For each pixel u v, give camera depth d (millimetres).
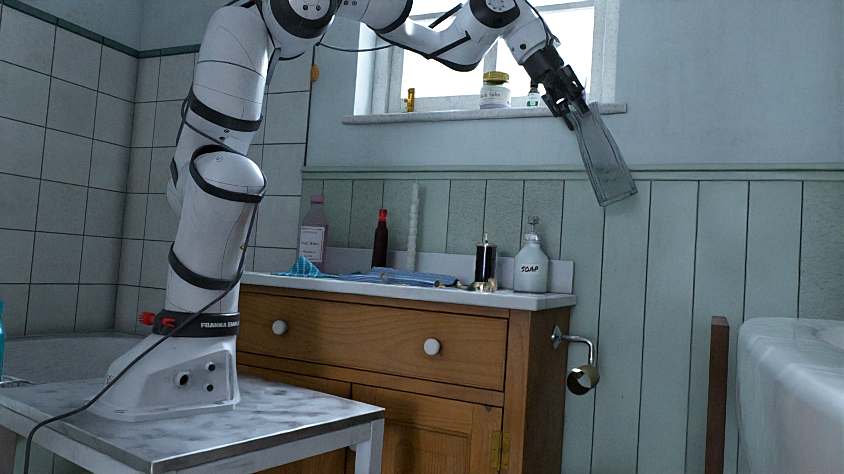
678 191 1329
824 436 127
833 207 1208
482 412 1103
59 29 1813
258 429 823
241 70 957
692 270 1306
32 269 1770
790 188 1242
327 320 1256
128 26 2037
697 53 1346
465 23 1203
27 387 968
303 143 1759
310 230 1576
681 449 1289
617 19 1513
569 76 1191
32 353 1699
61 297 1853
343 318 1241
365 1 1072
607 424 1354
